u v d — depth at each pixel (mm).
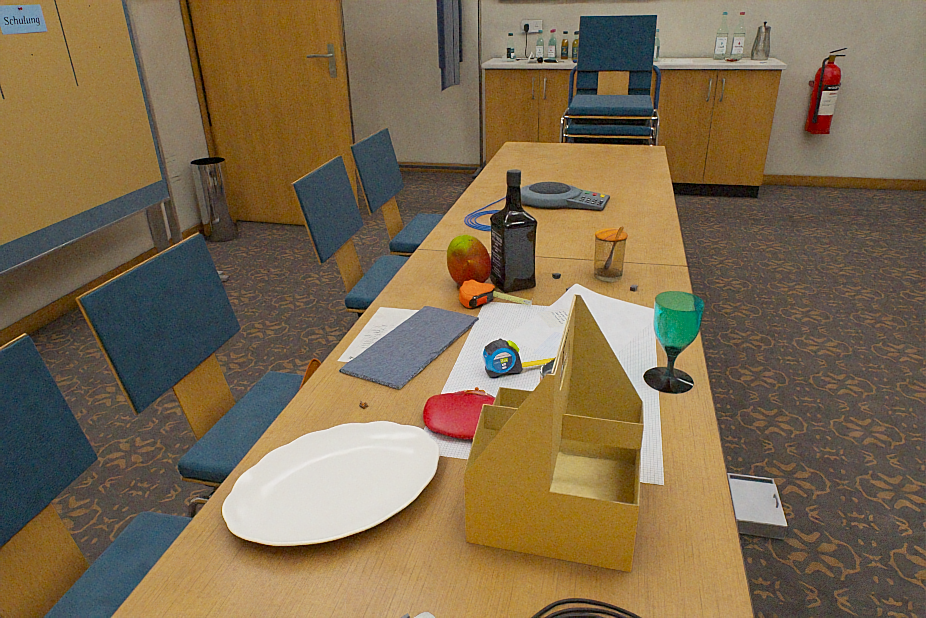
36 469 1123
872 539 1775
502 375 1175
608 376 897
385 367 1194
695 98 4399
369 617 725
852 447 2128
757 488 1893
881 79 4481
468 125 5256
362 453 971
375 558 801
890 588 1630
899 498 1913
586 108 3123
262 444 1009
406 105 5299
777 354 2672
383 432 1002
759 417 2285
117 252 3472
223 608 740
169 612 737
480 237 1836
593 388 911
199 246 1604
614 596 744
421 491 874
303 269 3604
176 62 3807
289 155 4079
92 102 2790
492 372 1156
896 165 4688
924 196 4587
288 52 3795
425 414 1036
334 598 749
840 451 2111
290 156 4080
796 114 4691
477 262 1456
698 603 733
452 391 1131
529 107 4668
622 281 1541
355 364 1206
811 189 4800
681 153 4571
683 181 4649
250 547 821
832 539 1778
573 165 2562
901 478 1990
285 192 4201
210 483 1420
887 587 1633
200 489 2010
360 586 764
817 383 2472
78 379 2608
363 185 2561
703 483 910
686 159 4580
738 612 722
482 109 4881
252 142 4112
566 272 1597
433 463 925
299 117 3951
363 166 2570
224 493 911
